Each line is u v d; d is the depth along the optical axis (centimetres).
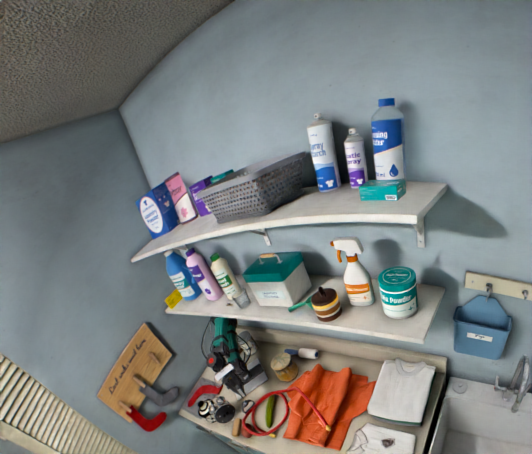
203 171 52.2
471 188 58.5
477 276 81.1
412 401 111.7
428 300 85.1
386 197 49.3
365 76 33.0
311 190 59.8
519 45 22.5
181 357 108.8
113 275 52.6
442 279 86.8
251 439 107.1
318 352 131.7
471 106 39.3
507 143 46.0
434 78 33.6
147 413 90.3
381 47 25.6
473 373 127.7
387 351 123.0
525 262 74.1
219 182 47.8
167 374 101.1
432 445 112.5
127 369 73.5
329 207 49.5
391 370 119.9
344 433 110.4
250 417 112.9
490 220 65.4
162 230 62.6
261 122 41.1
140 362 81.0
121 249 51.6
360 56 27.5
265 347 136.2
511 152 47.8
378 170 50.7
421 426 113.5
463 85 34.6
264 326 131.2
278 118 41.2
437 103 39.6
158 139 32.3
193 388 120.7
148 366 86.6
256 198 46.1
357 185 56.3
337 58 27.2
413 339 76.5
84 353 47.0
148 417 91.2
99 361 56.4
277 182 47.7
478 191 58.8
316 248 83.6
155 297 81.8
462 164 53.2
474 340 96.4
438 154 51.8
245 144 46.9
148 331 82.2
